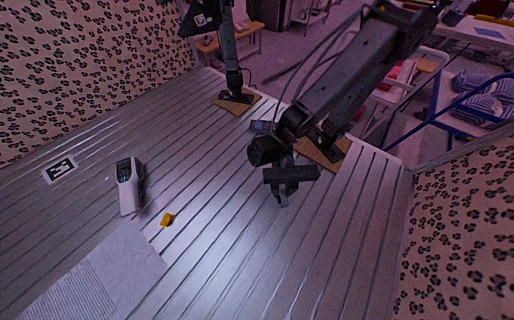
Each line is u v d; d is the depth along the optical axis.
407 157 1.379
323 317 0.341
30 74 0.475
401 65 1.218
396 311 0.342
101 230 0.427
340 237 0.431
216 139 0.616
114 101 0.695
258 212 0.475
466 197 0.352
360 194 0.506
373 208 0.481
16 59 0.443
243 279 0.375
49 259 0.387
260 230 0.436
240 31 2.137
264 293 0.362
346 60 0.255
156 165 0.545
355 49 0.246
